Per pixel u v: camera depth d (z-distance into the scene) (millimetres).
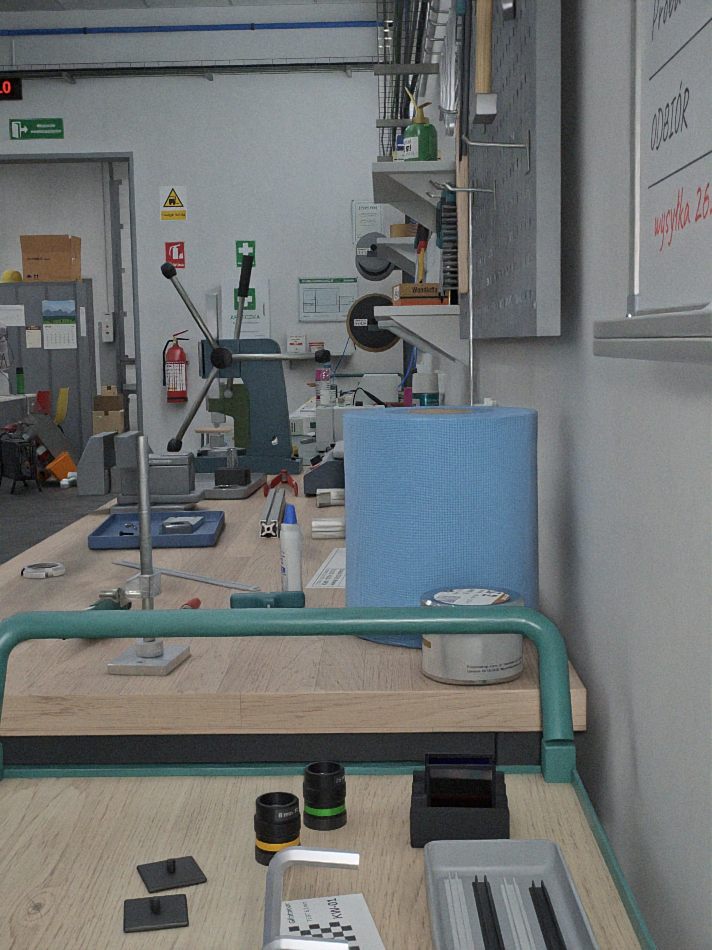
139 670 1147
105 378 14998
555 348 1382
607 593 1078
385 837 859
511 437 1224
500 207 1530
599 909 745
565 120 1282
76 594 1527
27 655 1229
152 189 8621
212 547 1862
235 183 8602
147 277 8691
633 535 961
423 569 1215
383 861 819
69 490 9902
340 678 1125
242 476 2629
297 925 727
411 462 1208
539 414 1534
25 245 11894
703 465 747
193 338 8732
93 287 14879
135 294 8702
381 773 983
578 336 1218
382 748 1124
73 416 12039
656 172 811
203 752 1129
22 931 730
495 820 832
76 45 8523
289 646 1247
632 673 973
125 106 8562
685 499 793
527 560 1260
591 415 1148
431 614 1003
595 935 713
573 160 1233
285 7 8459
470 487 1206
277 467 2871
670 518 835
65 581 1611
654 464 882
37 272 11938
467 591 1155
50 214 14791
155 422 8806
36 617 1012
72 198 14763
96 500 9231
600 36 1073
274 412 2892
